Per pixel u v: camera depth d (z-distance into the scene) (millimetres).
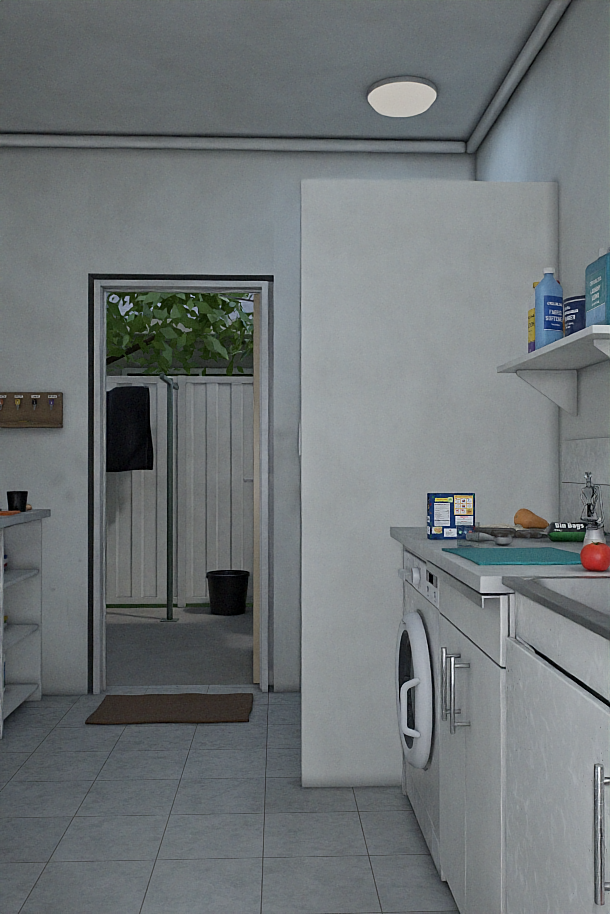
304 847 2407
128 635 5399
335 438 2870
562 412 2863
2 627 3369
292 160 4075
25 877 2233
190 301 7006
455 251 2893
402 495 2878
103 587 4082
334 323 2873
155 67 3324
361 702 2866
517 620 1548
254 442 4195
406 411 2881
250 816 2620
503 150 3606
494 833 1617
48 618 4006
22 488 4007
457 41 3121
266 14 2933
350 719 2863
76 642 4011
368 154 4091
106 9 2900
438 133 3988
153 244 4043
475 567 1697
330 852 2376
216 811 2658
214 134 3998
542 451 2900
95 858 2341
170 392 5930
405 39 3106
